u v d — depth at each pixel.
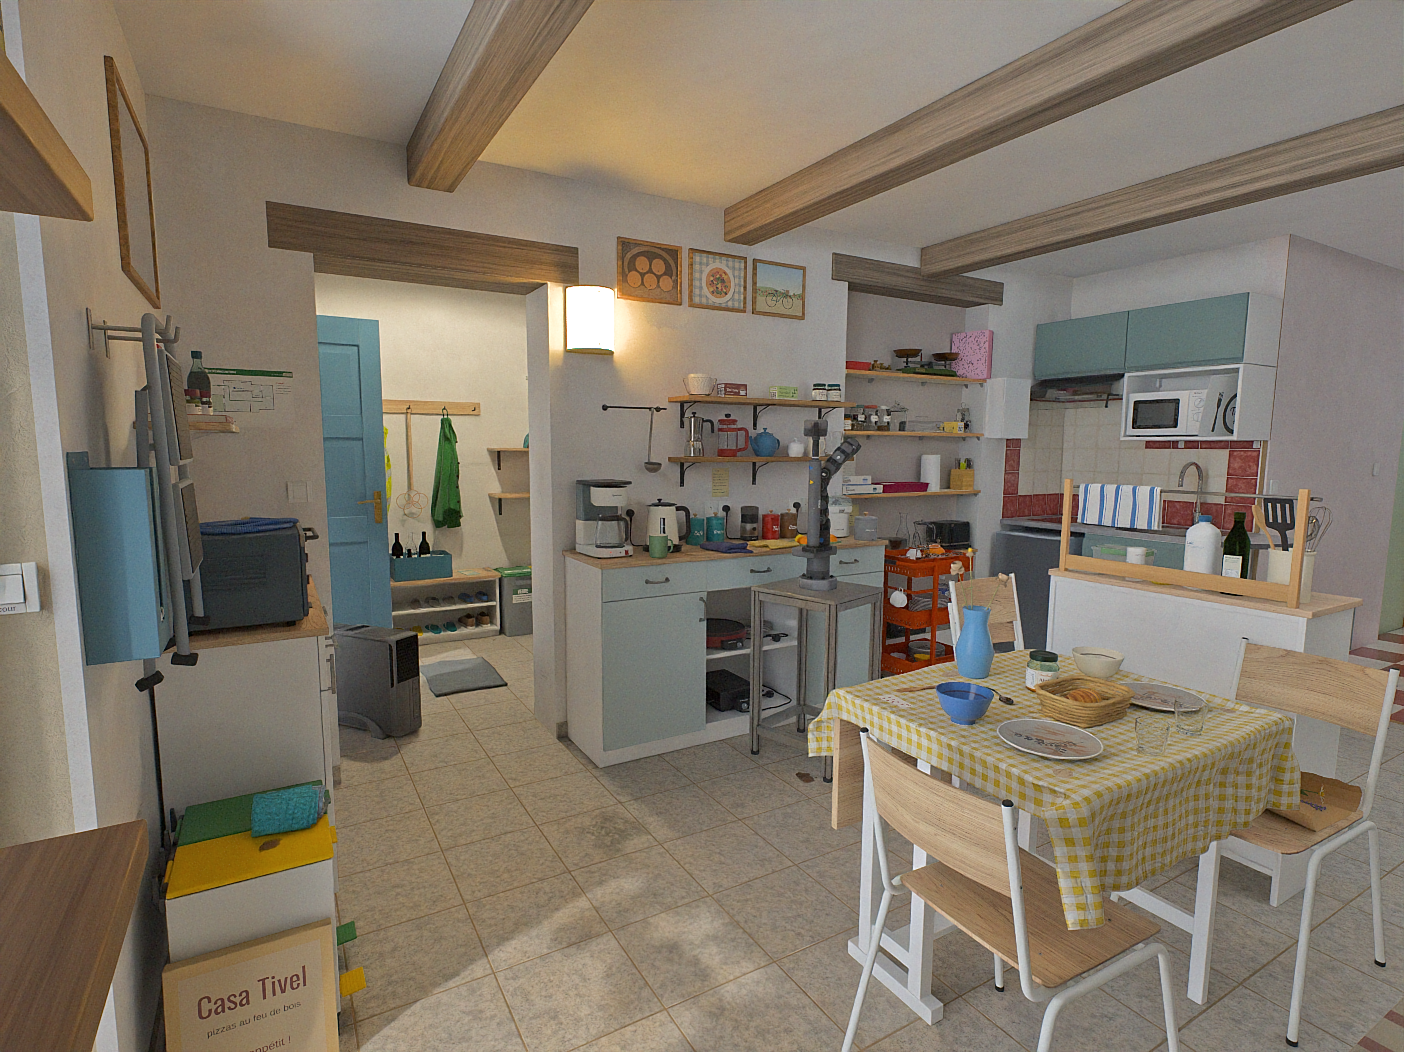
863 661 3.790
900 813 1.410
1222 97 2.437
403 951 1.997
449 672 4.395
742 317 3.728
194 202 2.547
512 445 5.508
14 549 1.181
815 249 3.915
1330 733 2.283
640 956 1.982
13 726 1.203
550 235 3.187
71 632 1.228
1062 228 3.535
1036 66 2.139
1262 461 4.144
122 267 1.829
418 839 2.561
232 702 1.925
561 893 2.258
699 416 3.503
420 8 1.962
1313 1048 1.693
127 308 1.877
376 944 2.024
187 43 2.141
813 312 3.952
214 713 1.907
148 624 1.302
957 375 4.731
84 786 1.259
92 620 1.262
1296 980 1.707
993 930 1.426
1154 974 1.926
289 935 1.597
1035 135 2.740
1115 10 1.938
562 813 2.746
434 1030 1.729
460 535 5.383
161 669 1.839
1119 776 1.394
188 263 2.556
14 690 1.199
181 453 1.509
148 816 1.735
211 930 1.549
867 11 1.964
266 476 2.741
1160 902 1.892
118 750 1.469
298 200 2.702
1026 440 4.966
